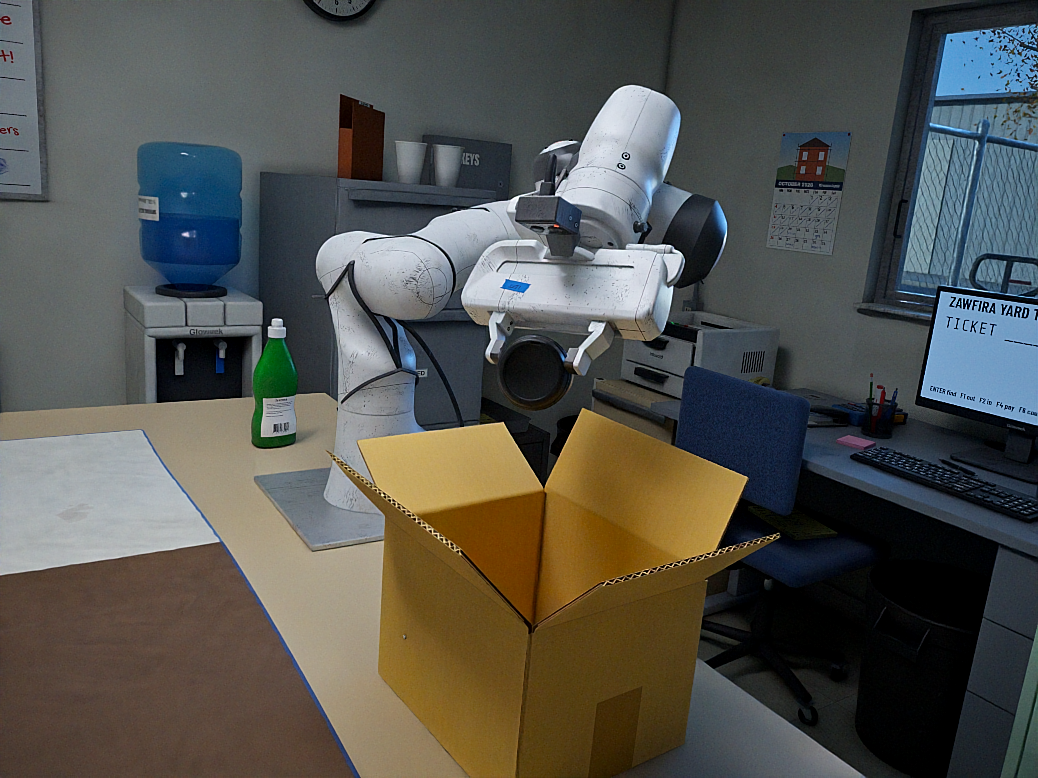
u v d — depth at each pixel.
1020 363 2.076
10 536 1.041
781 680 2.417
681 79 3.309
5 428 1.446
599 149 0.785
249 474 1.321
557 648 0.620
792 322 2.933
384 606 0.792
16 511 1.115
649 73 3.324
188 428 1.527
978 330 2.153
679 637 0.704
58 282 2.359
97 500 1.172
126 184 2.395
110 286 2.434
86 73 2.278
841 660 2.410
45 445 1.376
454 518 0.823
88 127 2.311
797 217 2.887
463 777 0.682
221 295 2.331
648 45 3.289
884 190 2.630
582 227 0.763
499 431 0.923
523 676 0.608
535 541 0.893
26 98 2.206
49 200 2.300
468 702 0.674
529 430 2.954
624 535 0.787
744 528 2.287
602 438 0.851
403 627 0.761
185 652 0.824
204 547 1.054
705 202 0.861
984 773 1.739
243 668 0.805
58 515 1.113
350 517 1.163
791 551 2.157
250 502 1.210
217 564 1.011
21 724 0.701
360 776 0.673
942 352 2.233
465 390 2.393
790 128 2.892
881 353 2.654
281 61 2.549
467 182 2.902
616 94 0.821
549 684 0.624
